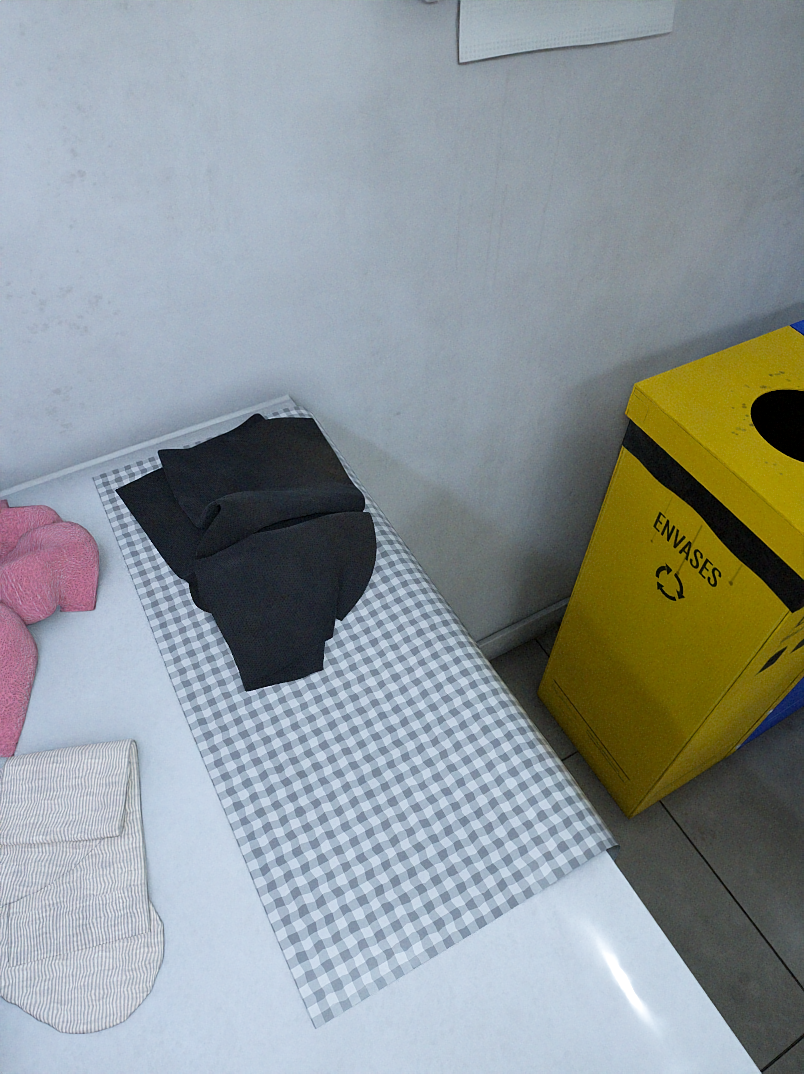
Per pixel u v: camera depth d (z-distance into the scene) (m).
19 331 0.614
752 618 0.895
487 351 0.927
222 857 0.505
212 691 0.585
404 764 0.550
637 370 1.126
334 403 0.859
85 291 0.619
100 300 0.631
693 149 0.854
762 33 0.779
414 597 0.641
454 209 0.749
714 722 1.094
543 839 0.513
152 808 0.526
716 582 0.930
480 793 0.535
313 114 0.609
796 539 0.779
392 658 0.606
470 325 0.879
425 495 1.079
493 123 0.700
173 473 0.723
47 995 0.444
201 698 0.581
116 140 0.548
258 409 0.802
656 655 1.111
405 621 0.626
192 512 0.687
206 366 0.735
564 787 0.540
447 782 0.542
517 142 0.728
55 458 0.720
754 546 0.846
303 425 0.777
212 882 0.494
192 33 0.522
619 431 1.228
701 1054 0.434
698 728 1.083
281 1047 0.434
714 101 0.816
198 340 0.709
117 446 0.748
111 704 0.577
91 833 0.496
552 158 0.764
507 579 1.407
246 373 0.766
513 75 0.673
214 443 0.761
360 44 0.586
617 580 1.131
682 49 0.744
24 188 0.539
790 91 0.863
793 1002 1.197
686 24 0.724
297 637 0.602
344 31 0.573
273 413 0.791
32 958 0.455
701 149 0.860
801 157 0.961
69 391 0.677
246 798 0.531
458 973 0.462
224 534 0.641
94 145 0.543
